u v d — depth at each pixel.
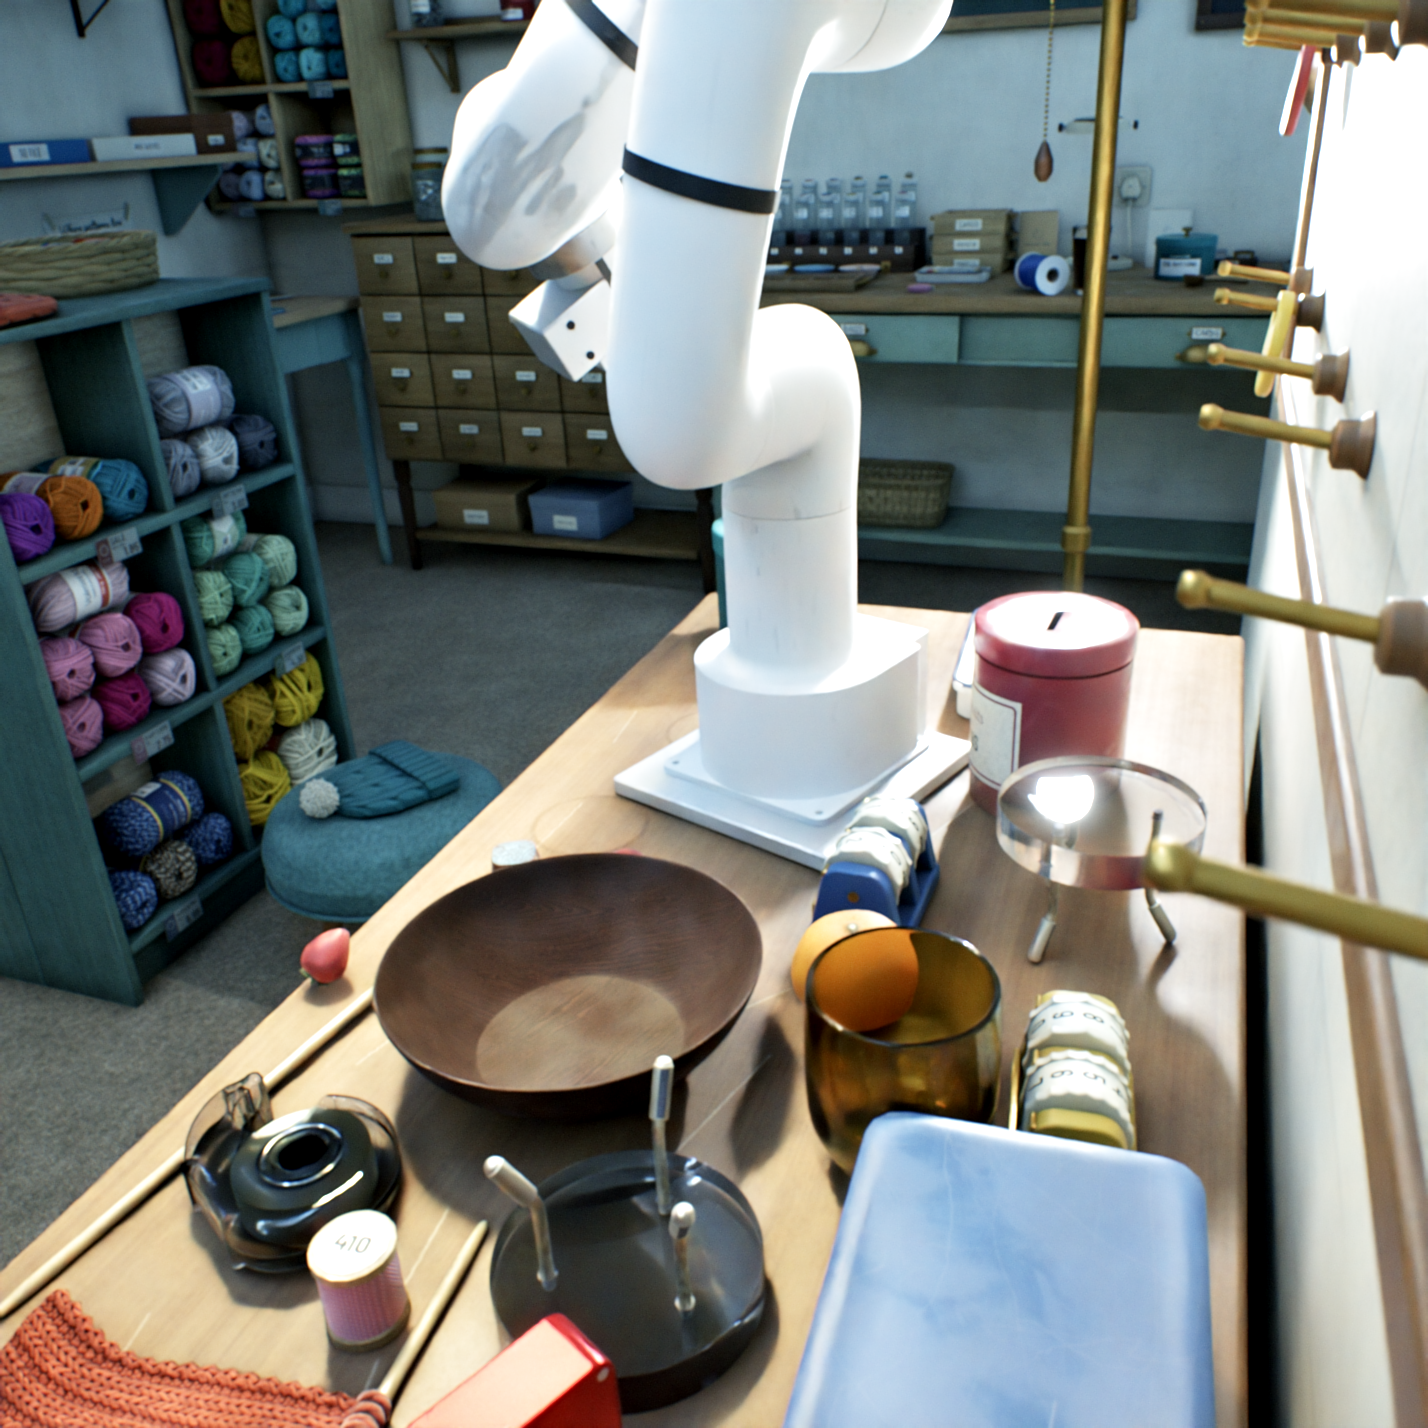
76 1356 0.448
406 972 0.596
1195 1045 0.583
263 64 3.400
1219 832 0.749
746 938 0.600
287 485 2.131
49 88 3.126
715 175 0.549
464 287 3.254
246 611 2.079
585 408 3.279
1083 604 0.769
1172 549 3.048
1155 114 2.944
